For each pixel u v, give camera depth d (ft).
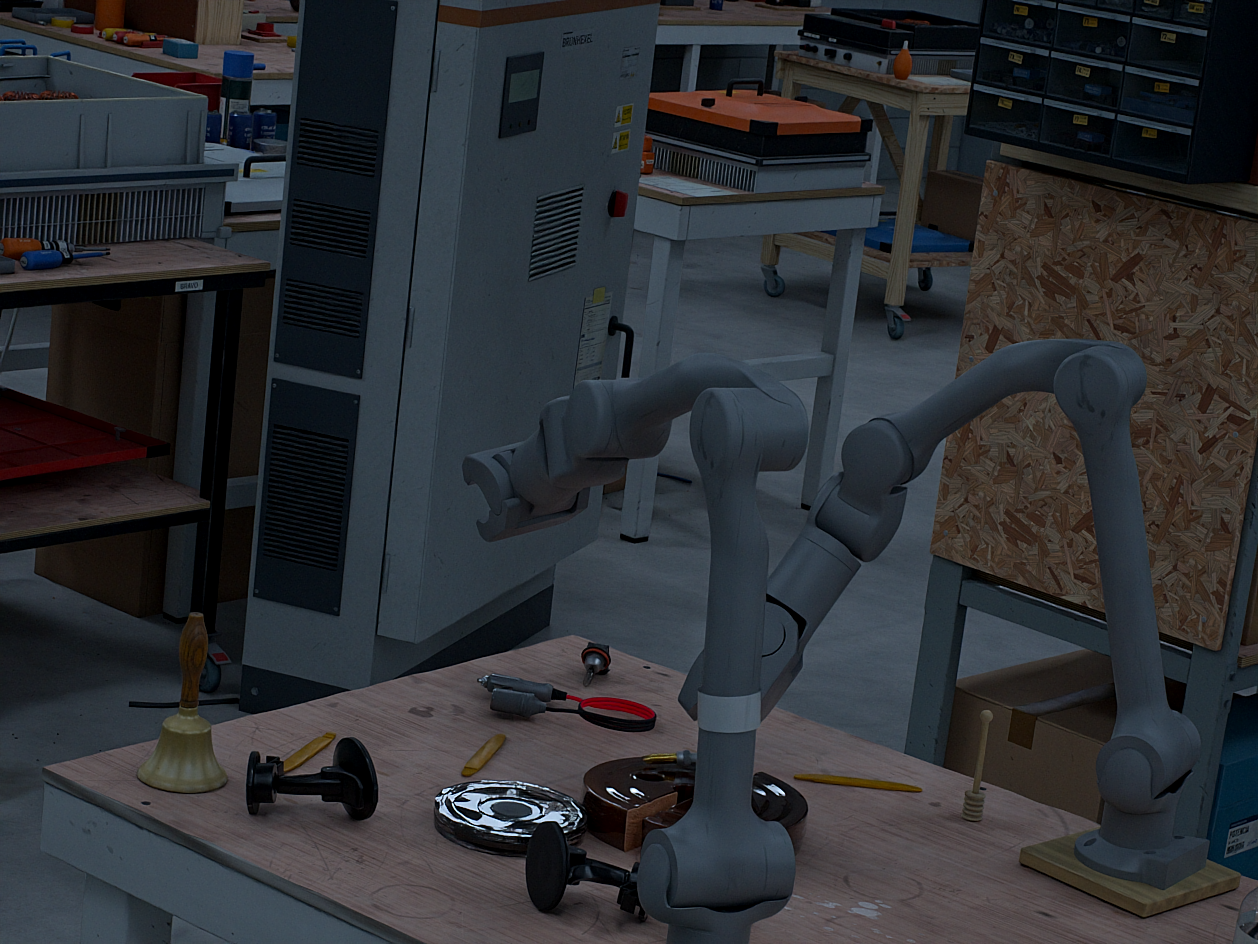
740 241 35.424
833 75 31.106
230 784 9.025
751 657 7.626
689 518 22.982
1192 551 14.056
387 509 17.004
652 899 7.656
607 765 9.210
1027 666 15.910
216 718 17.442
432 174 16.494
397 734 9.622
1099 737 14.888
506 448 8.985
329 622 17.270
